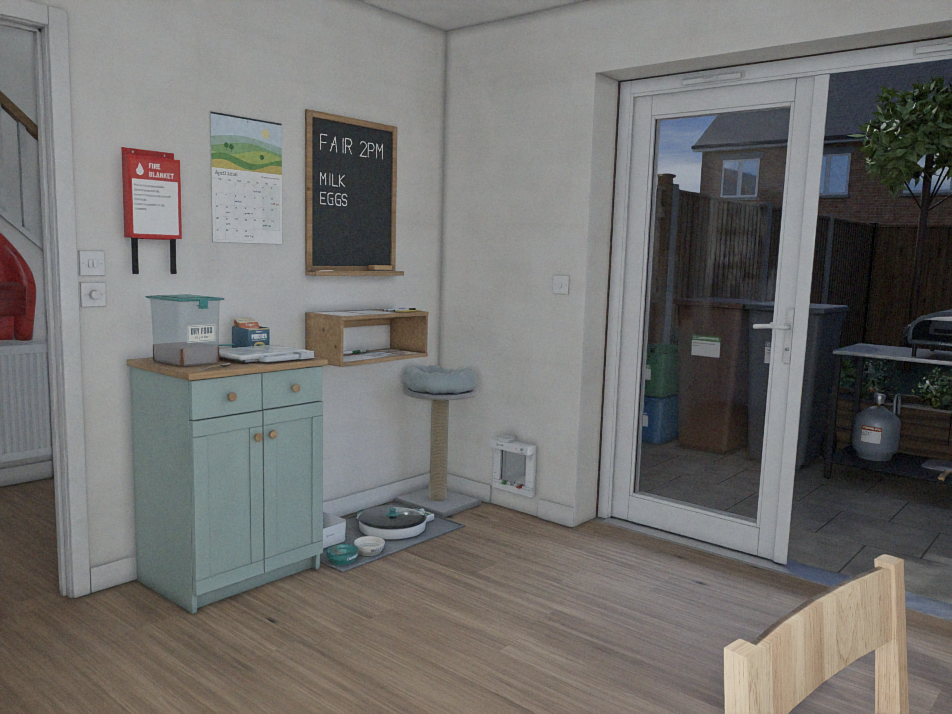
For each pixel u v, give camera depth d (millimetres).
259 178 3208
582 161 3494
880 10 2673
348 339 3676
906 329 4398
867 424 4642
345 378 3689
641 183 3565
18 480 4112
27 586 2895
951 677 2441
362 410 3795
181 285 3002
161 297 2717
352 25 3490
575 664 2454
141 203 2800
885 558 1073
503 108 3756
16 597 2803
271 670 2368
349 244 3607
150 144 2848
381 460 3932
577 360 3603
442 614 2767
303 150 3363
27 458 4050
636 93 3527
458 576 3096
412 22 3763
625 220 3617
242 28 3079
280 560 2951
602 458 3810
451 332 4103
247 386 2759
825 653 950
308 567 3130
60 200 2620
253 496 2825
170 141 2905
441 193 4050
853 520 3912
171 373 2642
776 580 3146
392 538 3447
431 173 3977
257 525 2853
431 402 3903
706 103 3335
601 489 3830
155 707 2162
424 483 4177
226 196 3102
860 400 5010
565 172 3558
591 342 3638
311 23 3323
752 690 800
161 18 2828
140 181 2789
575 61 3474
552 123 3581
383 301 3821
